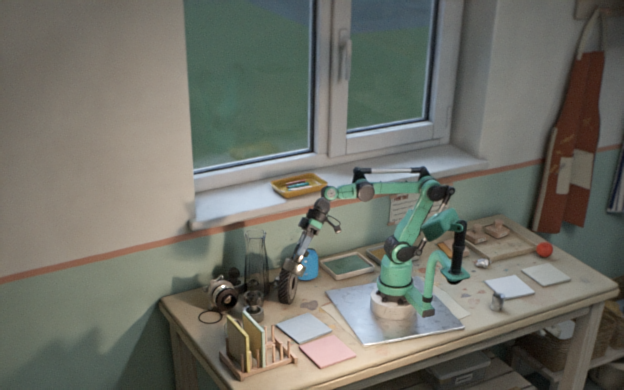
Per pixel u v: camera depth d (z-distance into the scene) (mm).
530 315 2564
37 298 2370
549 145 3009
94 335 2537
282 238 2703
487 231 2973
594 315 2789
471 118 2914
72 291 2417
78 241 2341
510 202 3151
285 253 2742
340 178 2765
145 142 2281
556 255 2872
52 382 2550
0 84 1995
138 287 2526
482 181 3016
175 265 2551
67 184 2231
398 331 2427
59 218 2273
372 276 2712
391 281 2427
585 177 3174
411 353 2375
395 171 2302
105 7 2023
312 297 2594
